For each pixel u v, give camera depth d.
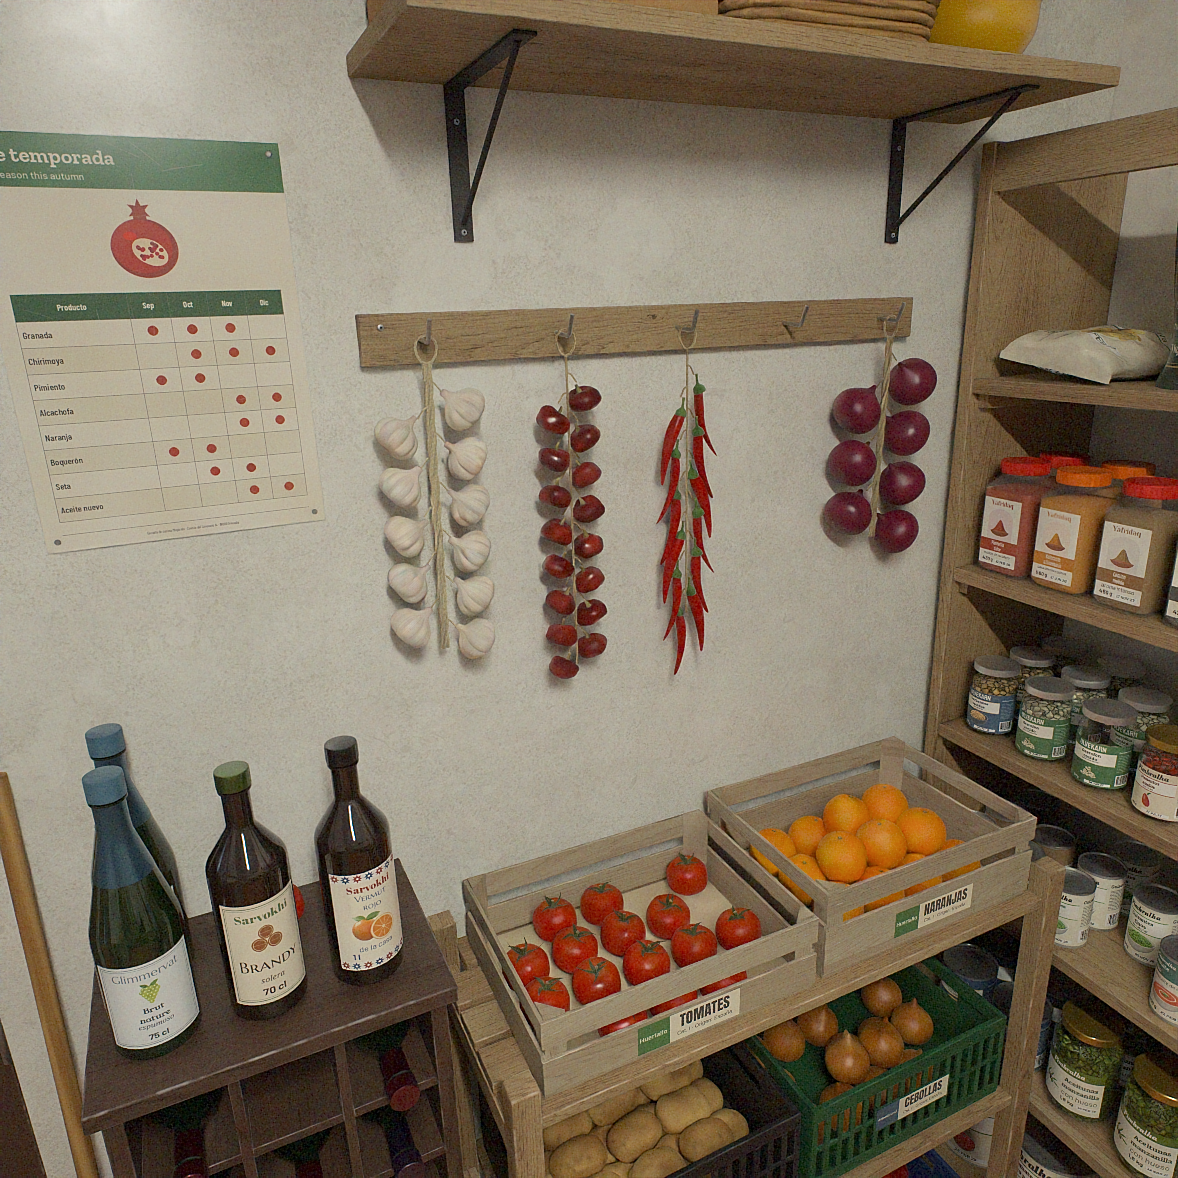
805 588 1.446
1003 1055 1.617
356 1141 1.016
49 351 0.905
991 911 1.335
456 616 1.186
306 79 0.944
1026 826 1.320
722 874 1.374
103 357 0.927
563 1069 1.037
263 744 1.116
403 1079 0.975
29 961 1.015
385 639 1.151
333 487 1.070
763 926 1.285
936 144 1.326
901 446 1.367
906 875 1.226
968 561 1.530
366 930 0.980
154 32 0.876
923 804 1.537
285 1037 0.937
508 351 1.100
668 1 0.853
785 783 1.492
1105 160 1.173
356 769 0.961
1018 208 1.367
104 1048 0.930
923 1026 1.560
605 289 1.156
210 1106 0.967
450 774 1.247
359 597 1.121
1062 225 1.417
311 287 1.000
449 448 1.062
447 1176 1.092
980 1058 1.443
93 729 0.949
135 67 0.877
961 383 1.438
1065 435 1.553
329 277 1.006
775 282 1.267
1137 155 1.135
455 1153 1.082
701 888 1.368
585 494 1.223
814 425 1.366
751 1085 1.397
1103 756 1.341
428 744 1.219
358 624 1.129
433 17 0.770
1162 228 1.420
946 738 1.596
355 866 0.954
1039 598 1.372
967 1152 1.797
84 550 0.970
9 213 0.861
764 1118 1.376
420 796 1.235
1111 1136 1.482
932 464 1.498
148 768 1.062
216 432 0.994
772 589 1.416
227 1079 0.904
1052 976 1.678
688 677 1.388
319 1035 0.939
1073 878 1.472
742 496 1.341
